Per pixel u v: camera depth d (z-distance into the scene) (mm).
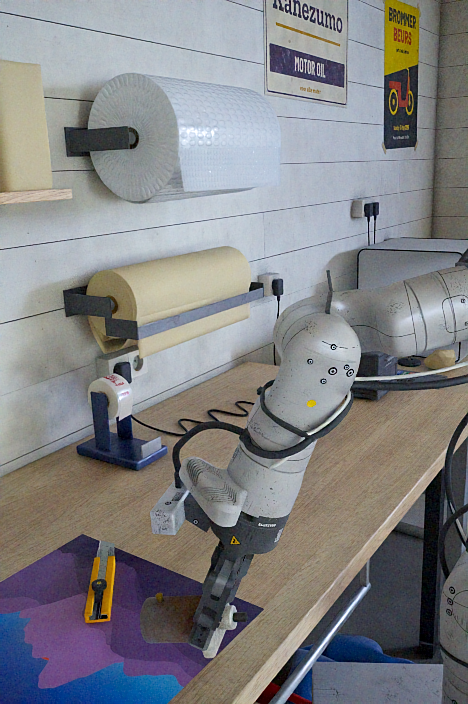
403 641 2161
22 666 840
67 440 1522
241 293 1738
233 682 802
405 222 3188
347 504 1210
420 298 592
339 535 1110
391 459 1387
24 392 1403
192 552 1077
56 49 1369
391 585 2448
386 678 1049
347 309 634
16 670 834
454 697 806
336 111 2450
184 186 1330
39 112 1112
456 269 608
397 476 1311
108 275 1419
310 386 585
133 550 1089
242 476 636
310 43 2229
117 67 1516
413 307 590
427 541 1992
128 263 1622
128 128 1365
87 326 1532
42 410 1450
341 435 1519
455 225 3458
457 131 3342
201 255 1643
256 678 812
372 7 2604
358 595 1104
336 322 578
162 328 1444
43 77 1350
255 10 1944
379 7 2657
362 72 2596
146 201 1459
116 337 1452
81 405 1546
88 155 1469
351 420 1605
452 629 782
